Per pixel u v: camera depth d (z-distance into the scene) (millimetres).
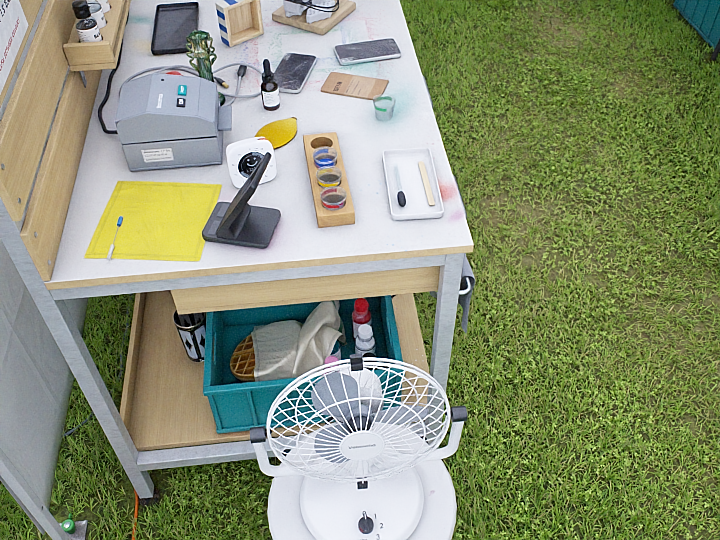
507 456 1711
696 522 1590
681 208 2290
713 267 2116
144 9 1652
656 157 2466
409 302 1778
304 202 1197
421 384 1615
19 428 1429
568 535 1571
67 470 1701
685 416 1779
